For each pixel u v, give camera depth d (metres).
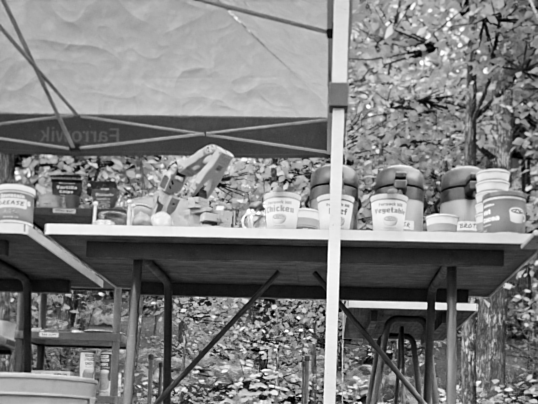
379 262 2.232
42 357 4.905
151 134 5.147
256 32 4.582
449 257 2.224
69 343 4.821
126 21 4.574
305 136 5.097
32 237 2.236
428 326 2.735
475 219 2.637
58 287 2.844
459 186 2.655
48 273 2.737
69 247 2.355
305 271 2.572
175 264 2.533
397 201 2.199
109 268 2.625
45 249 2.390
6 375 2.098
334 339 1.972
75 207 4.637
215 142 5.122
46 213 4.575
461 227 2.636
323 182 2.669
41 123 5.180
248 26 4.574
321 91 4.869
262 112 5.082
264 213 2.603
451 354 2.234
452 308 2.257
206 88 4.932
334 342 1.972
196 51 4.720
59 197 4.665
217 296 2.818
